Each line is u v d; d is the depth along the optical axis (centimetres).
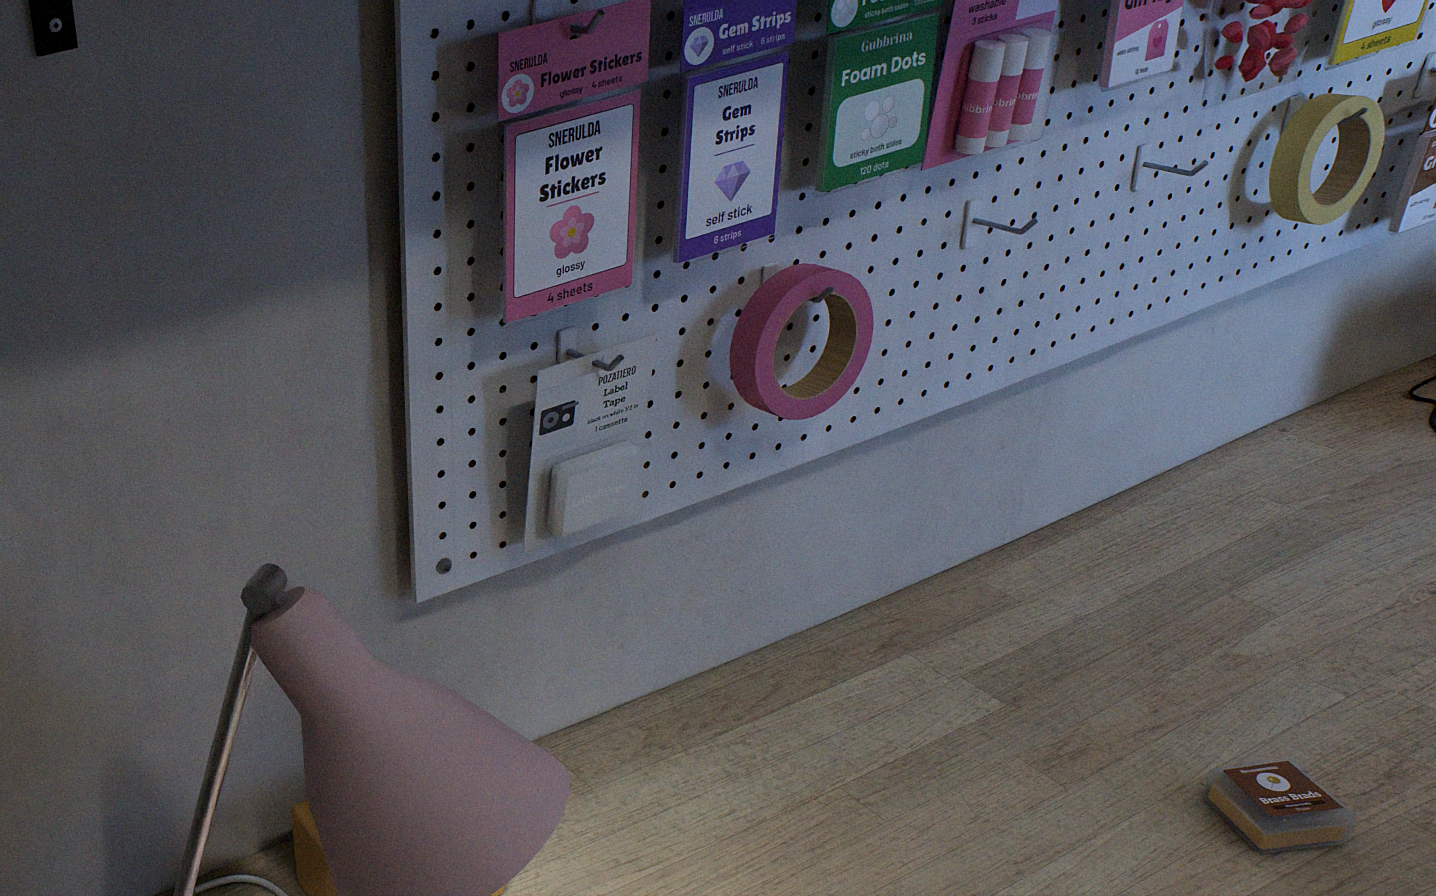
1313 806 97.7
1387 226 137.2
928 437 124.6
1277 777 100.5
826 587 126.9
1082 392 131.0
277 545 101.8
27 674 97.7
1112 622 122.6
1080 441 133.8
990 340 119.4
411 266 94.2
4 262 85.5
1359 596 120.8
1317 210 122.8
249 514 99.8
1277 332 140.7
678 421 108.9
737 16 92.3
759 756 114.6
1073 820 104.0
